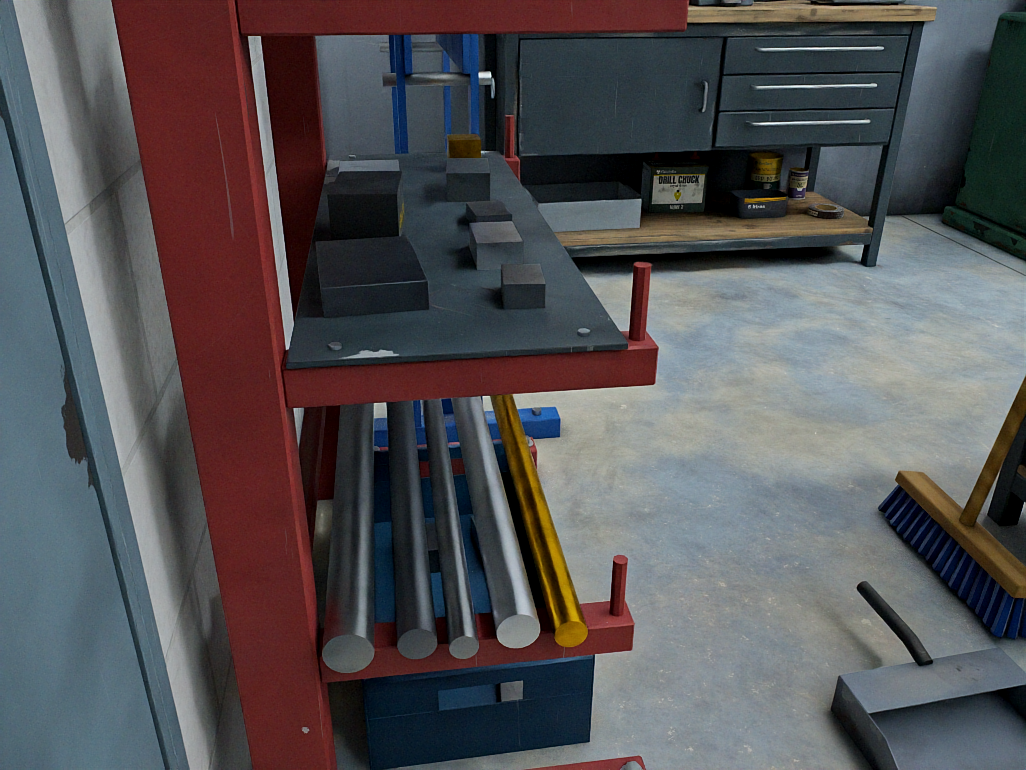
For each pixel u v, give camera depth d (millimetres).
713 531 1616
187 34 593
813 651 1336
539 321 797
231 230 655
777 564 1528
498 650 893
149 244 800
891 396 2118
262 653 838
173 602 807
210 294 675
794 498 1716
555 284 888
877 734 1124
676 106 2658
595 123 2646
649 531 1616
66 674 548
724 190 3461
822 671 1298
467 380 751
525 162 3296
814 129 2751
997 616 1355
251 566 792
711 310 2633
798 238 2925
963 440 1924
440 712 1111
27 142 529
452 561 949
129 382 715
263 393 718
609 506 1689
